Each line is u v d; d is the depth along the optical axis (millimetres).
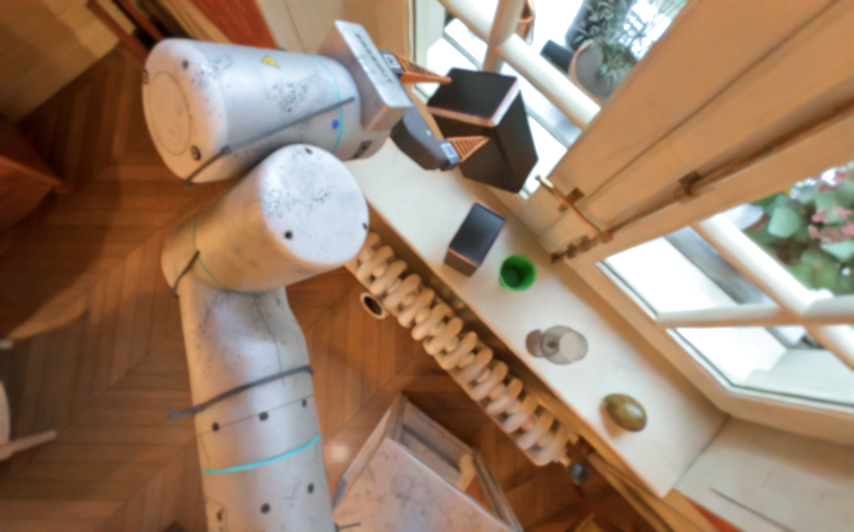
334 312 1971
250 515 345
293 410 376
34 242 2030
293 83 331
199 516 1815
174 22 1900
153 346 1943
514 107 609
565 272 1069
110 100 2162
